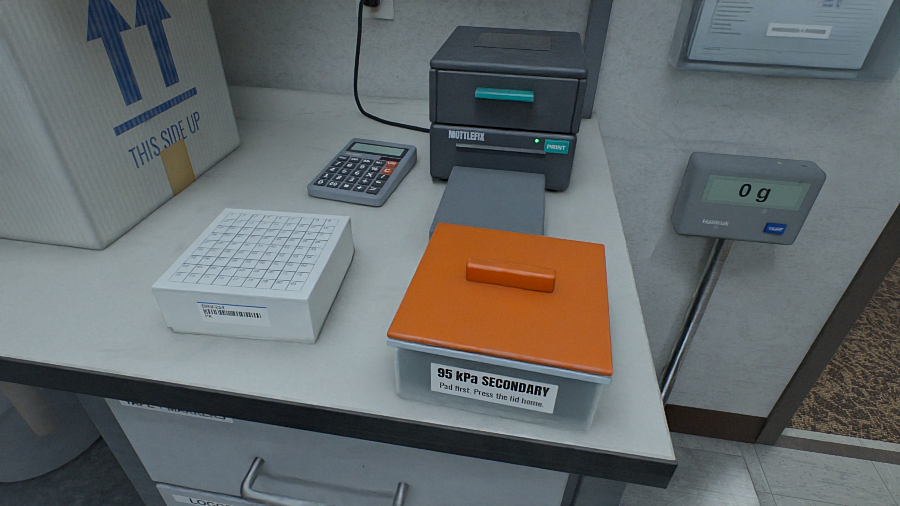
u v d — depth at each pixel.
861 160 0.924
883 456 1.356
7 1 0.413
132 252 0.537
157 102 0.591
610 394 0.392
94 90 0.504
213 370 0.404
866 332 1.764
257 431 0.441
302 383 0.395
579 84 0.581
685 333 1.127
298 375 0.402
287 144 0.787
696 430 1.400
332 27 0.945
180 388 0.392
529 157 0.639
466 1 0.882
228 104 0.733
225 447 0.466
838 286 1.079
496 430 0.363
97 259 0.526
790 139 0.923
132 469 0.556
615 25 0.864
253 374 0.402
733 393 1.307
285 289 0.408
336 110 0.921
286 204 0.630
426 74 0.966
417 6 0.899
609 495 0.433
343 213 0.614
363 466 0.445
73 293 0.480
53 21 0.454
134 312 0.459
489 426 0.366
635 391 0.395
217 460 0.482
